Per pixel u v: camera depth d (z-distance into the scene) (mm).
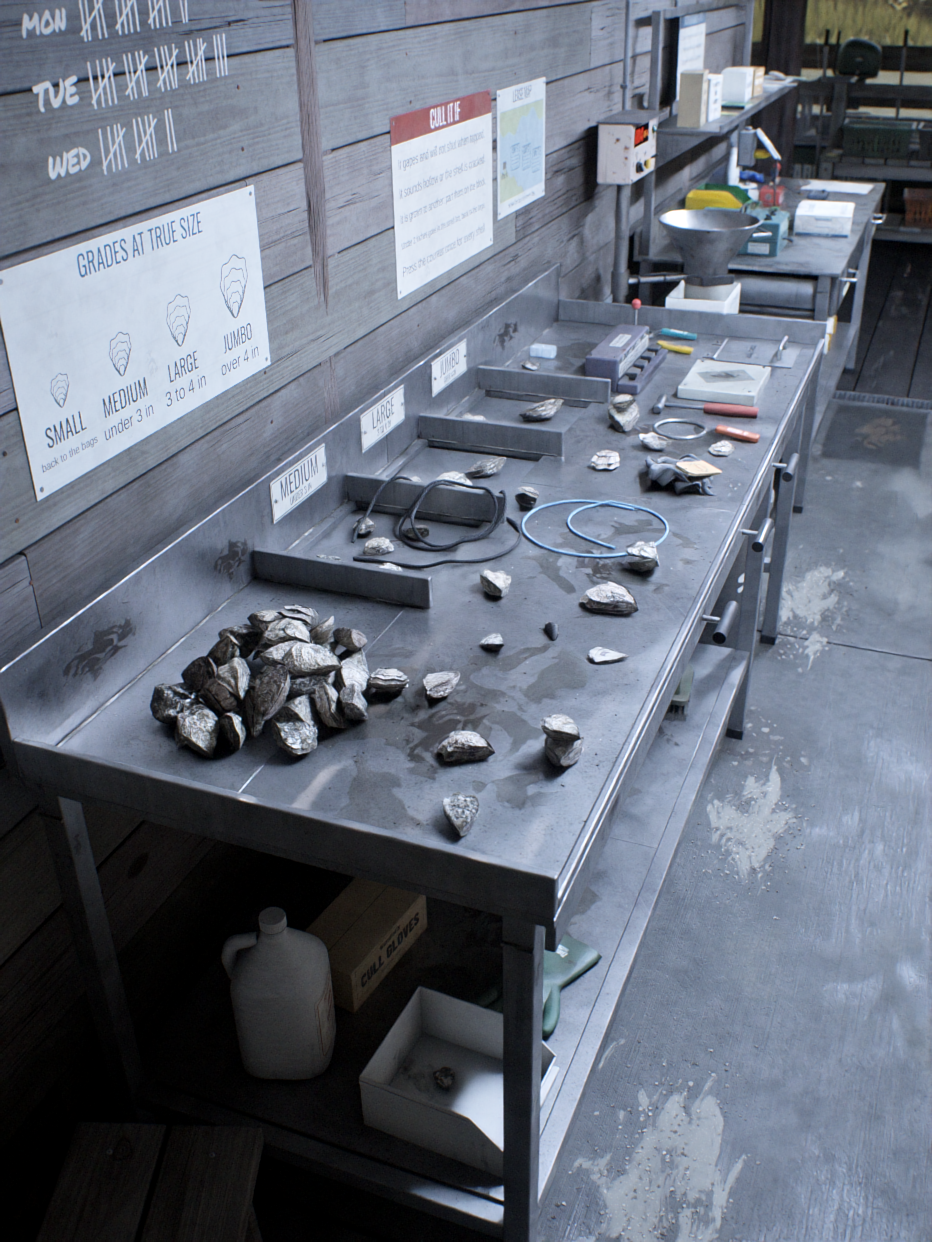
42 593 1634
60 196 1528
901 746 3120
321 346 2248
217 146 1827
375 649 1845
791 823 2861
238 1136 1613
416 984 2087
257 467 2109
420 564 2126
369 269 2376
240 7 1816
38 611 1633
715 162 5366
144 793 1492
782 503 3359
